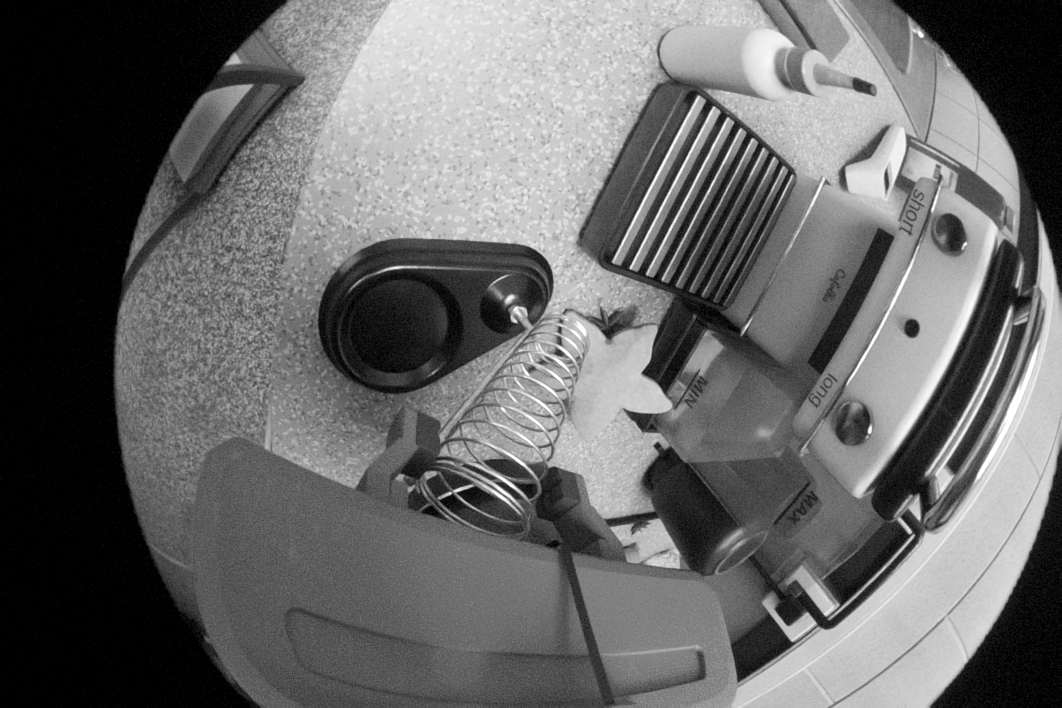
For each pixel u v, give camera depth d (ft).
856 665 1.256
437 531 0.346
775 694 1.543
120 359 1.779
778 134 0.934
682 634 0.452
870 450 0.460
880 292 0.468
